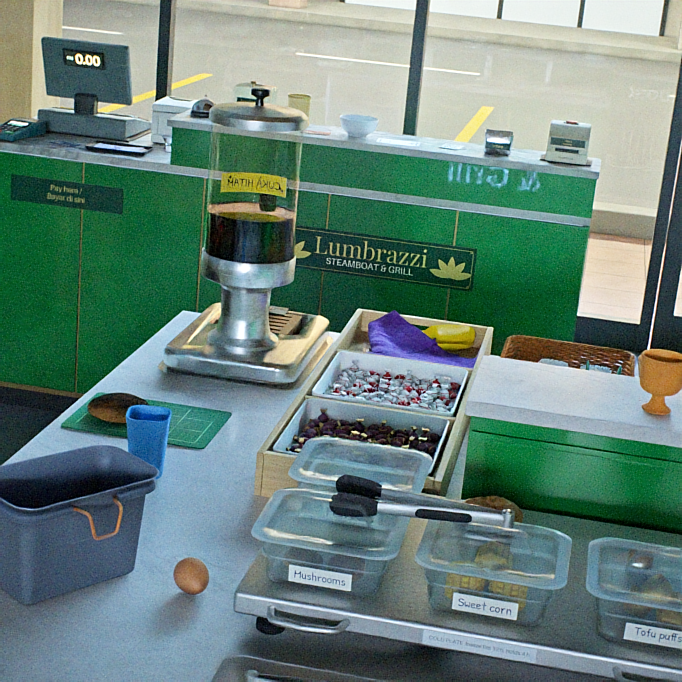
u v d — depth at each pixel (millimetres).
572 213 4041
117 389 2459
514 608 1634
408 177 4103
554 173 3994
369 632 1644
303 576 1676
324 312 4266
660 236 5674
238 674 1593
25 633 1649
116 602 1739
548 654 1608
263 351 2590
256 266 2516
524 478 1990
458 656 1689
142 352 2663
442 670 1655
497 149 4081
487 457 1992
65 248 4370
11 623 1668
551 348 2784
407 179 4106
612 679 1604
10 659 1592
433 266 4157
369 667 1646
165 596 1765
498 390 2016
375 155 4104
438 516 1725
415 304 4205
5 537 1699
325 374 2433
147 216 4290
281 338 2675
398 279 4188
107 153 4314
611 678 1602
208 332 2669
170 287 4339
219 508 2028
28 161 4315
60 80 4559
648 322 5780
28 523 1651
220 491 2085
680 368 1948
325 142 4095
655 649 1621
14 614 1689
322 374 2464
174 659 1624
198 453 2217
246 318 2586
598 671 1602
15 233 4388
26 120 4470
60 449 2182
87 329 4431
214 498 2060
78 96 4541
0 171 4341
